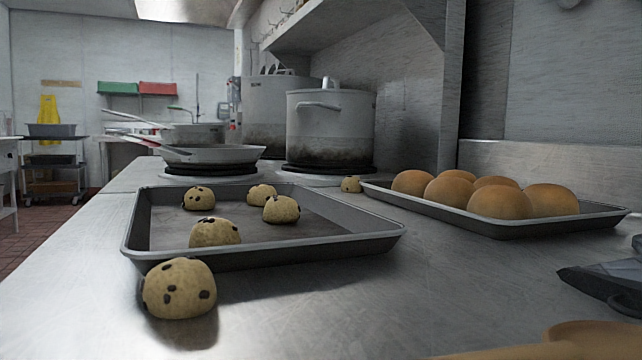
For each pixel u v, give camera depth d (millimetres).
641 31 552
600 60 614
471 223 429
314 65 1619
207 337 200
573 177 625
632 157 537
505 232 394
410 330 214
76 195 4724
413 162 979
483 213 453
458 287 277
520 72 764
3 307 221
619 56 585
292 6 2126
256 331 208
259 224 443
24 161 4873
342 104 902
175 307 215
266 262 301
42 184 4888
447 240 402
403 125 1016
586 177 604
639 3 552
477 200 465
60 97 5212
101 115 5438
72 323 207
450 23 849
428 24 829
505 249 373
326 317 227
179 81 5768
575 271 272
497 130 822
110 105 5464
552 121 702
